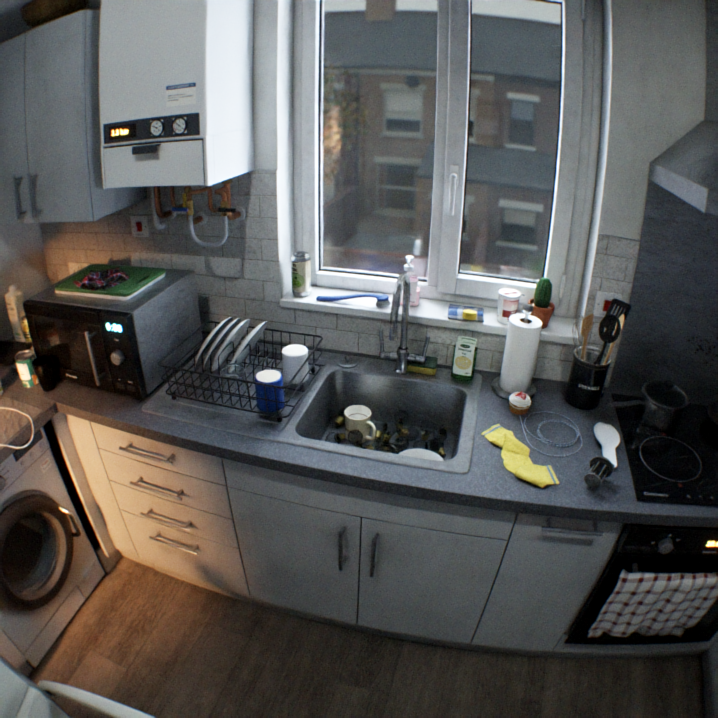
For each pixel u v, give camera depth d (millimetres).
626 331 1494
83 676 1407
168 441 1374
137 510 1660
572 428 1399
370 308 1706
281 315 1815
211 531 1579
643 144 1240
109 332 1398
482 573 1345
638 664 1458
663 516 1058
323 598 1590
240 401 1431
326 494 1350
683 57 1069
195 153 1313
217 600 1844
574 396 1482
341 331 1779
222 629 1718
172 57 1196
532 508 1146
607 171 1313
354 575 1485
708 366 1449
